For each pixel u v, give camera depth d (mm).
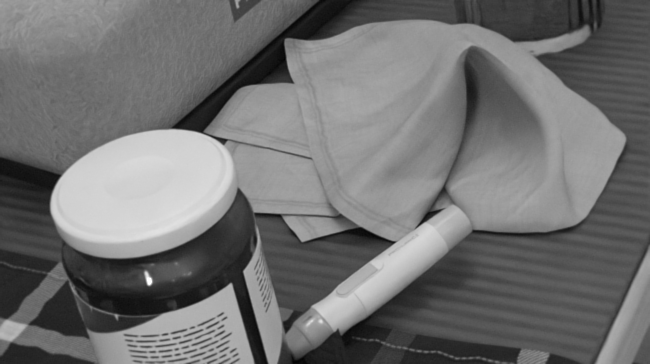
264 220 694
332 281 648
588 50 766
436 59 702
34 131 700
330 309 603
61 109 680
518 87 655
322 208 686
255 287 530
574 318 602
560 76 750
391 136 692
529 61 733
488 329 606
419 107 657
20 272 691
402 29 781
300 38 815
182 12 716
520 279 628
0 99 701
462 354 593
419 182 666
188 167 518
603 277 619
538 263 634
